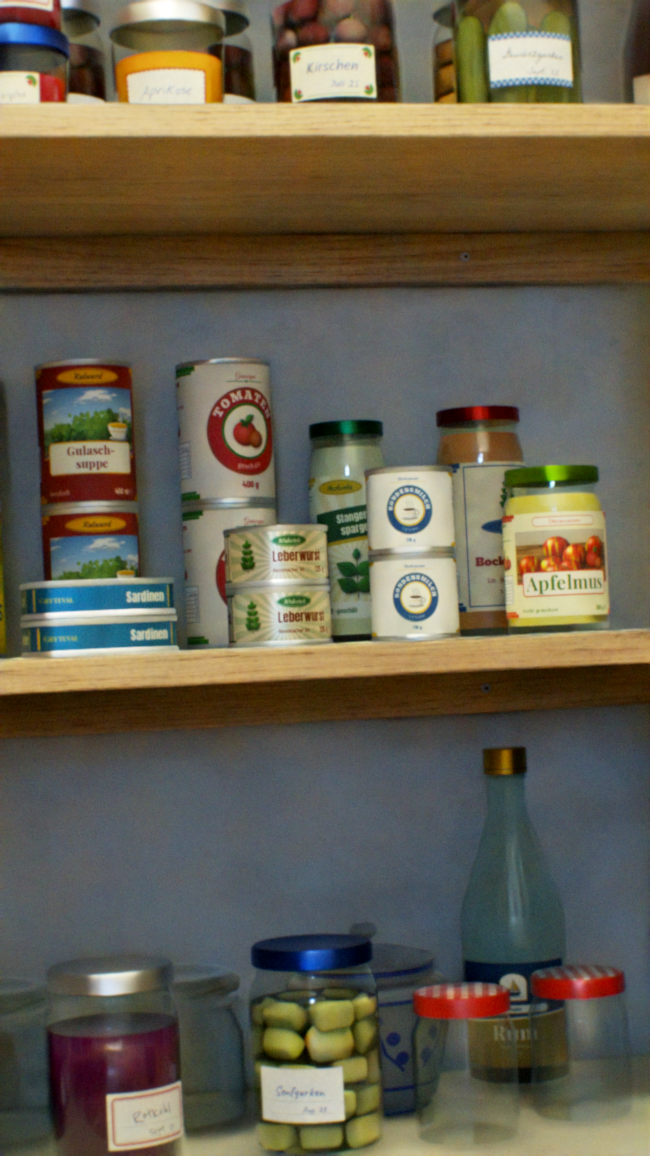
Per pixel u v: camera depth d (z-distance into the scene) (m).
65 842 1.636
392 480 1.473
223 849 1.659
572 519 1.448
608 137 1.382
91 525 1.536
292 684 1.649
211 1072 1.652
